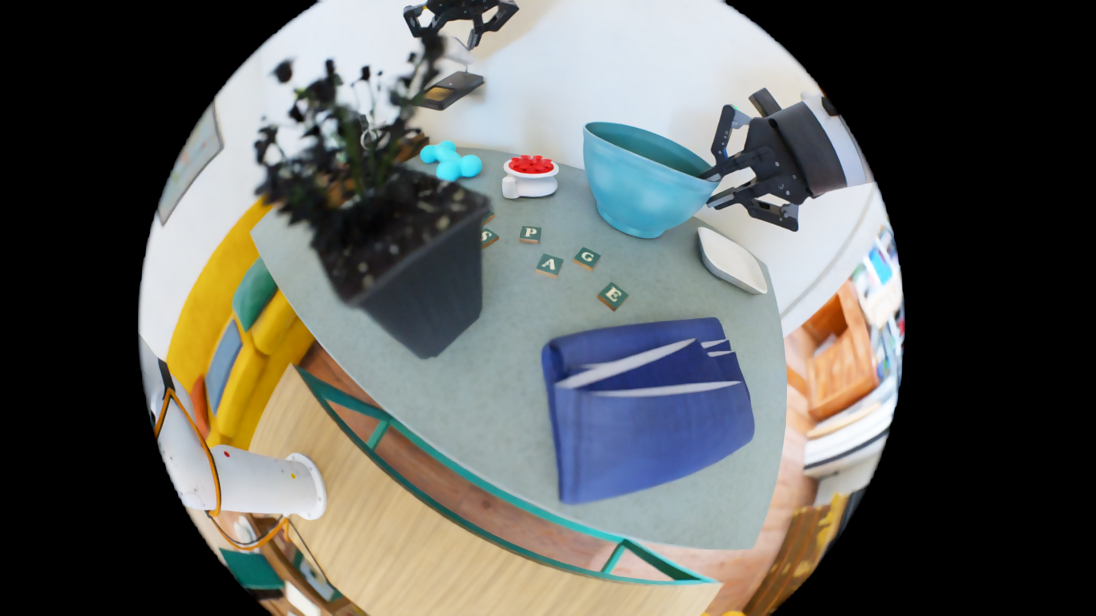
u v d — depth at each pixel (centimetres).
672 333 16.9
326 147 6.6
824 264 15.7
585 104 24.9
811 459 51.8
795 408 80.6
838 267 12.2
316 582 27.2
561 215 26.5
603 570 48.5
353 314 19.3
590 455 11.5
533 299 20.2
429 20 13.8
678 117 19.4
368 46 17.9
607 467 11.4
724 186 23.1
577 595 17.8
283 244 26.6
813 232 14.9
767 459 11.8
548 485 13.1
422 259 9.6
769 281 23.6
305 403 30.8
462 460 13.9
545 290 20.7
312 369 95.7
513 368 17.2
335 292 8.2
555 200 28.2
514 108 29.9
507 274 21.6
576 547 63.0
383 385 16.2
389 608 13.3
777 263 24.5
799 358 99.2
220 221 45.7
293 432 27.6
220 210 42.2
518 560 21.6
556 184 28.4
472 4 7.2
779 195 9.6
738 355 17.6
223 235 52.4
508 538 65.6
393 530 22.5
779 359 17.1
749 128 7.9
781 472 61.7
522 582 19.5
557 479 13.3
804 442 65.9
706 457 11.3
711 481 12.1
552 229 25.0
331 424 29.7
